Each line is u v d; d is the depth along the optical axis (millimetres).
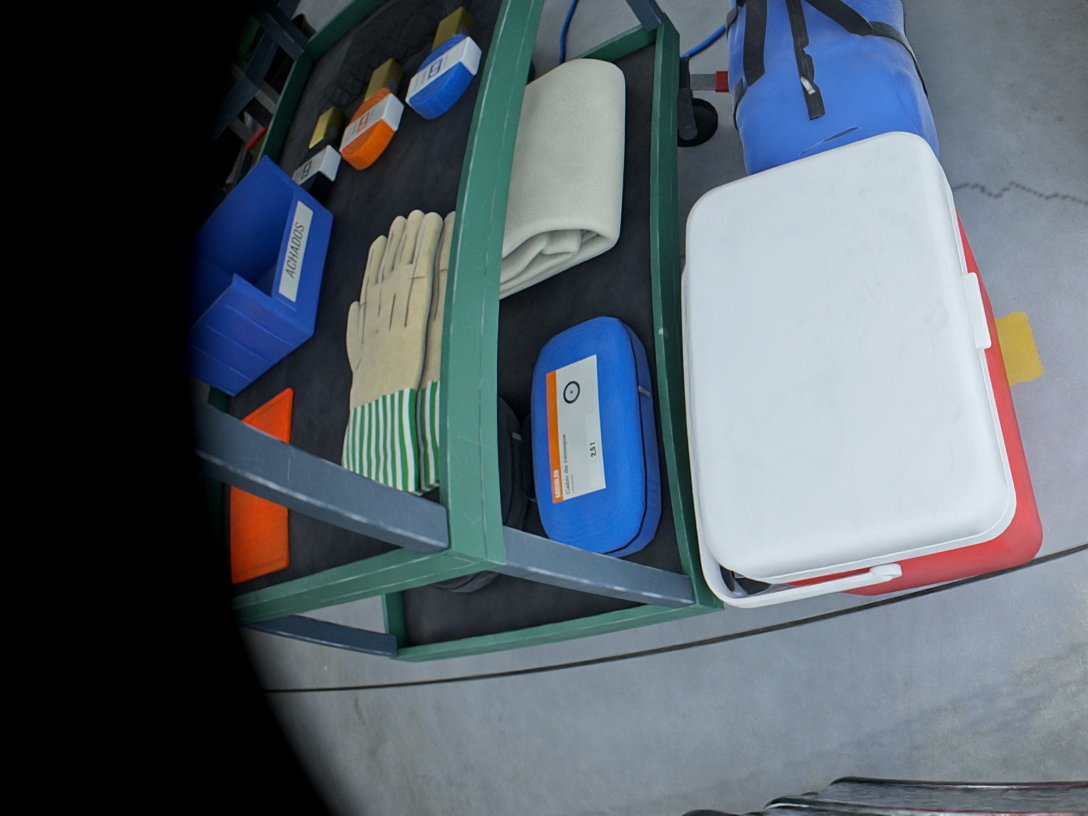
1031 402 965
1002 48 1175
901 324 642
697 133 1136
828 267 668
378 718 838
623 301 841
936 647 865
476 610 711
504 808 789
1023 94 1137
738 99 910
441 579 409
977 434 605
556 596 714
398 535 324
